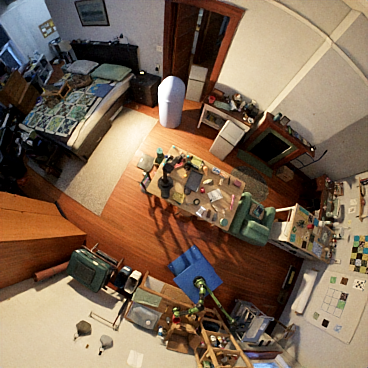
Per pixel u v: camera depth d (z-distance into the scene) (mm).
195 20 1542
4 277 642
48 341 574
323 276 1875
